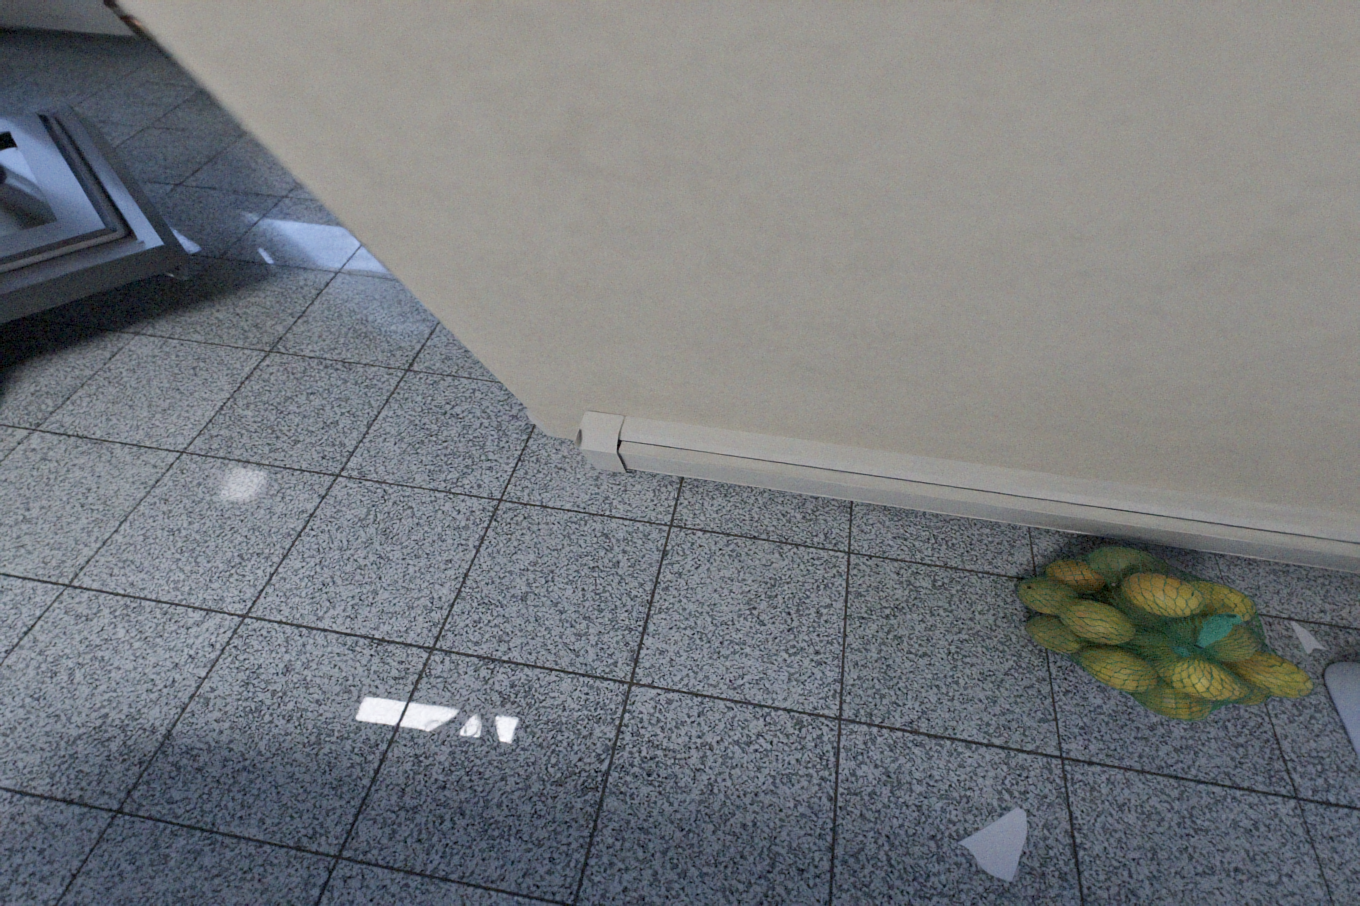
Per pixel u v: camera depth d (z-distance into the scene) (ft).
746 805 1.766
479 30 0.484
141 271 2.327
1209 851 1.716
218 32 0.529
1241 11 0.378
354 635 2.049
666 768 1.820
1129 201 0.566
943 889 1.656
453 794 1.771
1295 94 0.430
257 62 0.560
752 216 0.687
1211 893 1.659
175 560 2.192
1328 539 1.844
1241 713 1.936
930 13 0.411
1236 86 0.431
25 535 2.242
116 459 2.447
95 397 2.637
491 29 0.481
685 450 1.869
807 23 0.433
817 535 2.291
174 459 2.452
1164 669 1.647
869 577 2.193
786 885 1.656
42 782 1.774
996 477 1.774
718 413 1.670
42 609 2.078
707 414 1.703
